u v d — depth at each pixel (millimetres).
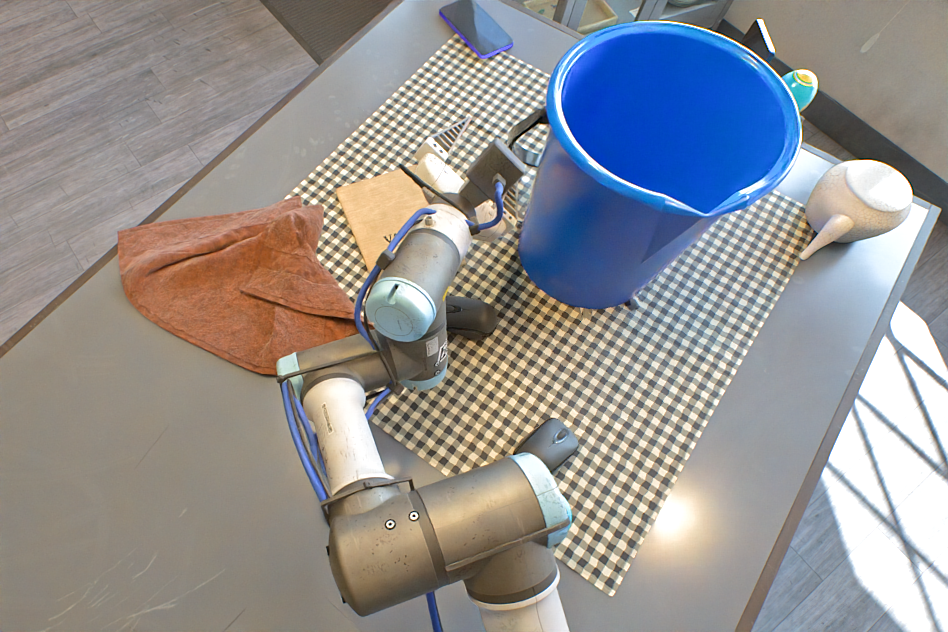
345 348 501
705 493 656
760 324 742
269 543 627
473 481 369
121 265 760
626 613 604
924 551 1456
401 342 489
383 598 344
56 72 2079
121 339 722
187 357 713
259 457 664
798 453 676
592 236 592
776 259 783
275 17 2210
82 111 2006
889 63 1743
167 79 2073
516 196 591
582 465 665
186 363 710
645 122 680
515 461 379
